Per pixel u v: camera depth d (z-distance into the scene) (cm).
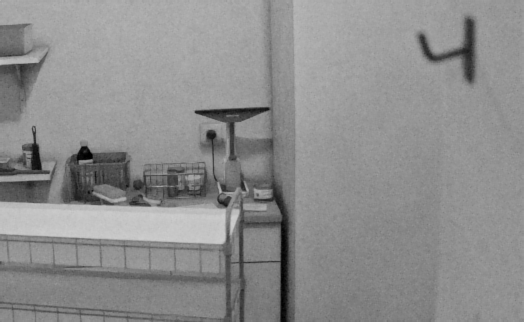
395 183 289.9
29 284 270.1
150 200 338.0
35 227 261.4
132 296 256.3
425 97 282.1
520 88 80.3
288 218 314.1
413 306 298.2
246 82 348.8
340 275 299.9
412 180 288.8
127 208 258.7
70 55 357.5
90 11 352.2
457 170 100.3
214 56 348.5
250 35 344.5
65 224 259.8
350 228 295.7
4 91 365.0
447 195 104.4
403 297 298.1
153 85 354.9
